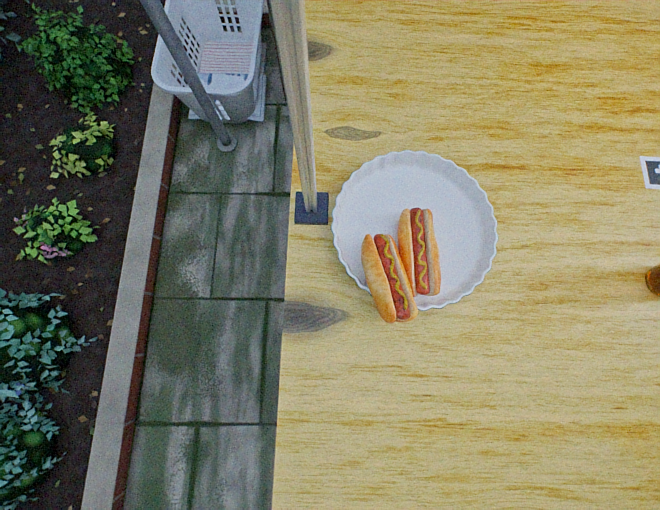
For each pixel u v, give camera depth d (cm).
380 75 65.9
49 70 134.9
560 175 61.2
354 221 57.2
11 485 95.1
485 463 49.1
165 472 113.2
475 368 52.4
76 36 126.6
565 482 48.7
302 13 20.9
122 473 109.7
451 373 52.1
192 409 118.3
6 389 96.2
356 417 50.2
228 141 141.1
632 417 51.1
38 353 103.0
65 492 106.9
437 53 67.5
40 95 143.4
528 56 67.8
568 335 54.0
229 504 111.3
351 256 55.6
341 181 60.0
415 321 54.0
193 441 115.6
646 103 65.6
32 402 113.2
